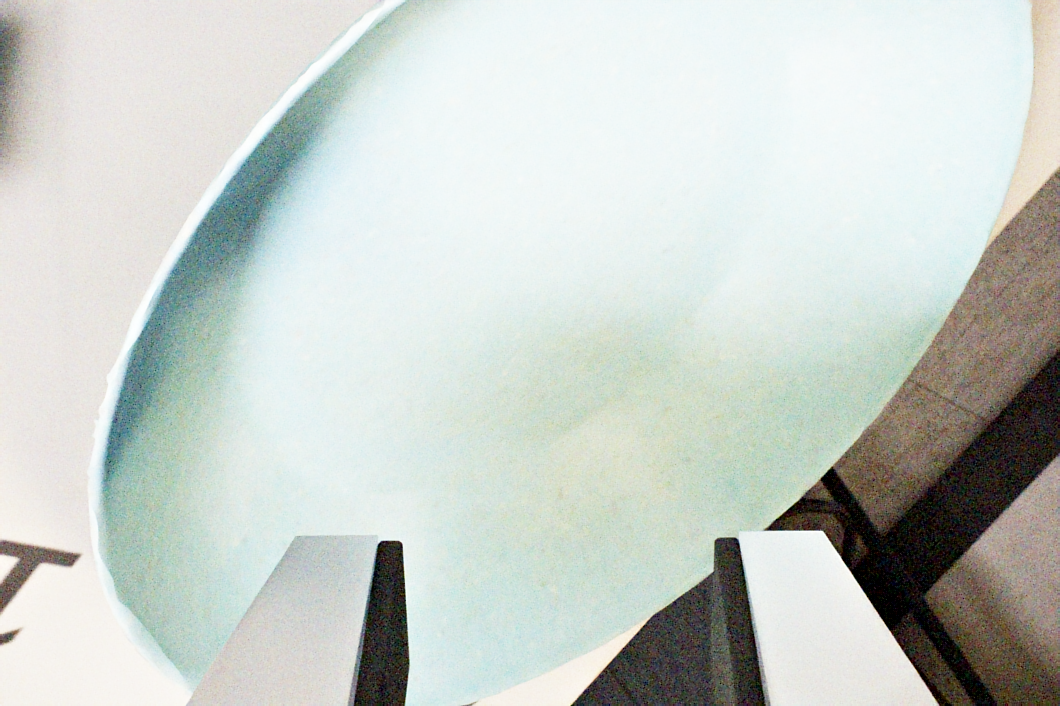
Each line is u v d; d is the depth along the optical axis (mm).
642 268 224
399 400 215
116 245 181
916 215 228
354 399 210
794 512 1954
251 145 152
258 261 188
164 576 193
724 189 223
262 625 136
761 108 216
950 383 2395
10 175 169
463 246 203
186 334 182
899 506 2557
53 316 183
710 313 237
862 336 238
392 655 139
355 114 182
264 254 187
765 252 233
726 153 218
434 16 178
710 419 243
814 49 211
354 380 208
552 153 201
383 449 220
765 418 243
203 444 196
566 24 189
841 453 244
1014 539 2484
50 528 203
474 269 207
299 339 199
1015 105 213
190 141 178
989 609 2482
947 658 1951
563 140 201
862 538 2052
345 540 148
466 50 184
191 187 181
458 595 233
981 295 2283
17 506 198
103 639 222
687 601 1515
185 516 196
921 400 2382
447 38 182
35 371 186
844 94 217
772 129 220
